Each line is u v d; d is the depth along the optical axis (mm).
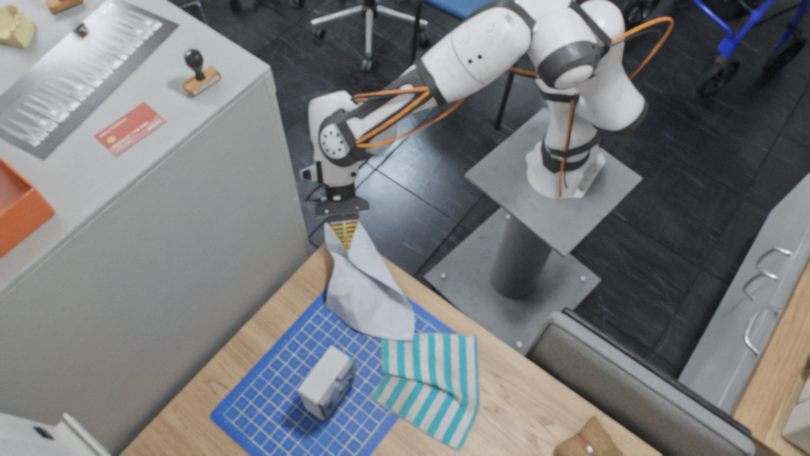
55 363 918
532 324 2133
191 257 1060
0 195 816
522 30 1024
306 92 2652
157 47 959
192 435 1221
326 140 1138
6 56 945
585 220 1603
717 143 2559
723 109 2652
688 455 1192
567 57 1023
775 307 1444
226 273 1190
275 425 1231
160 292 1042
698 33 2880
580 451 1181
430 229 2329
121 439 1215
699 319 2168
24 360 858
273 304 1362
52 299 837
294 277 1395
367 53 2644
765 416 1210
